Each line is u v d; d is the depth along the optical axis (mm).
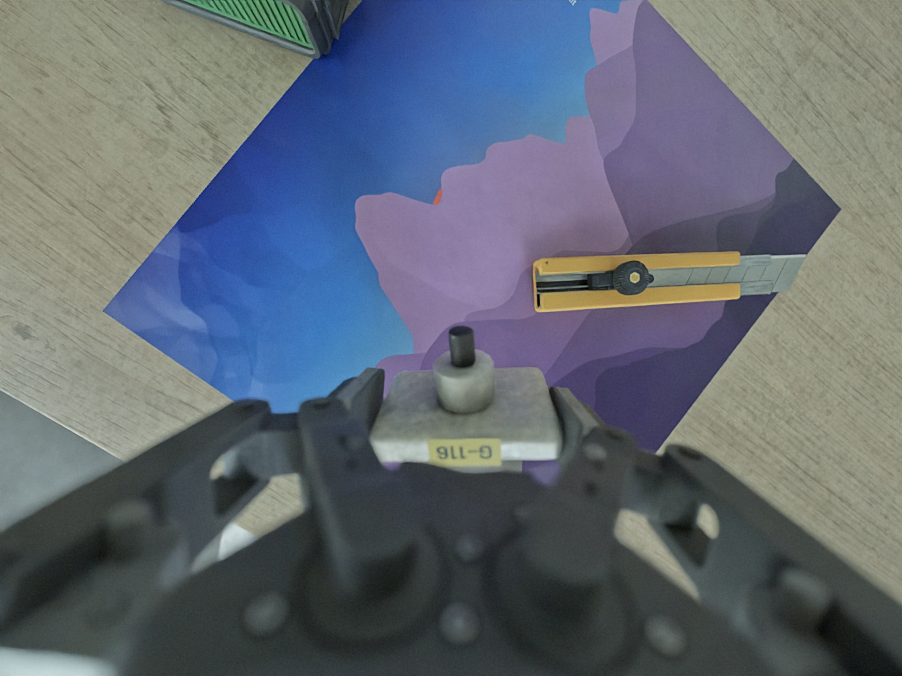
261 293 194
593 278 203
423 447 113
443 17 197
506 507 61
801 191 233
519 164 208
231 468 85
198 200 187
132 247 185
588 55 209
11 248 178
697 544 81
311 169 193
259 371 196
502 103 204
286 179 192
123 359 188
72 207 180
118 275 185
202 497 68
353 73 193
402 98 197
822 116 232
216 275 190
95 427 188
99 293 184
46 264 180
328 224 196
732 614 64
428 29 197
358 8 191
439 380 120
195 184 187
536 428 112
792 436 244
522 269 212
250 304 194
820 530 252
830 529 253
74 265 182
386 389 206
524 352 215
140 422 191
